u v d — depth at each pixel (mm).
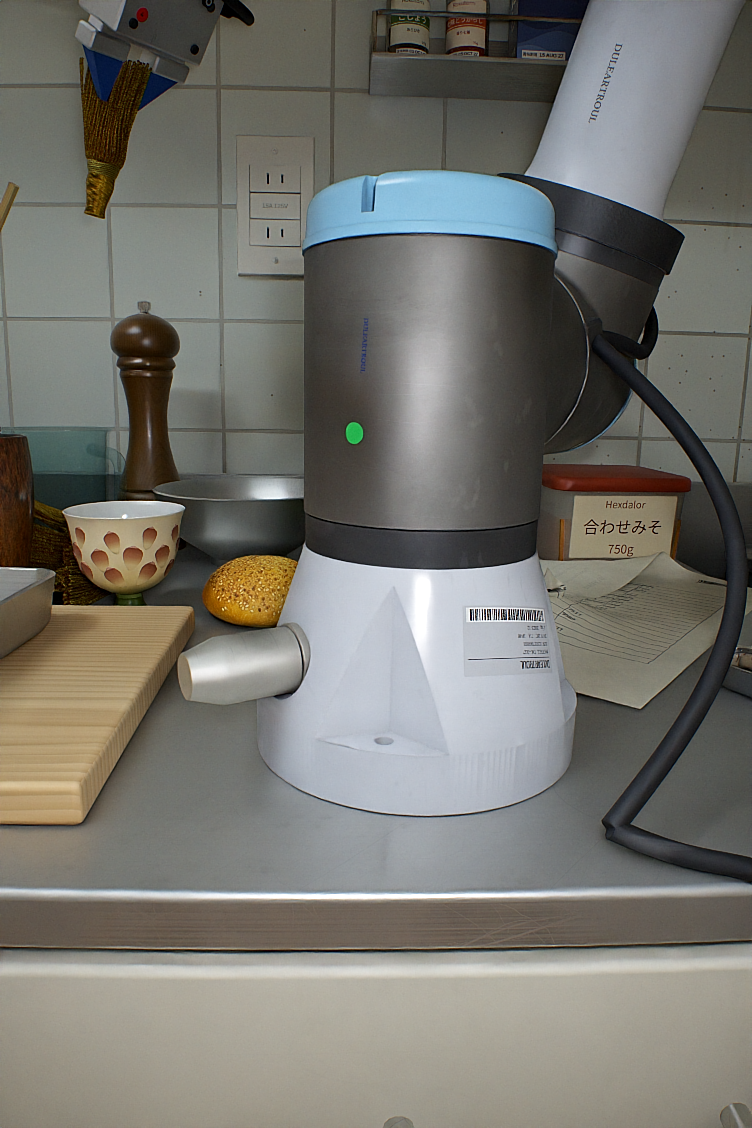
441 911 217
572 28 600
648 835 225
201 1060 227
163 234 684
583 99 322
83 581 481
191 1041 225
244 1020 224
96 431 720
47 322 697
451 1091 233
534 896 217
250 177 671
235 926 216
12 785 240
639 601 529
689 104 319
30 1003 221
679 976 226
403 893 217
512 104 669
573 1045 231
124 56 485
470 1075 232
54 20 641
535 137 676
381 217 236
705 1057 234
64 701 303
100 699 306
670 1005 229
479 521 256
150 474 644
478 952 230
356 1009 225
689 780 282
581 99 323
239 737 312
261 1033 225
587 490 591
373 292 241
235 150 670
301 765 268
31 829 242
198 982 221
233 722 326
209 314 700
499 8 651
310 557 281
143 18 463
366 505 257
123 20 456
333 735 263
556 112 336
